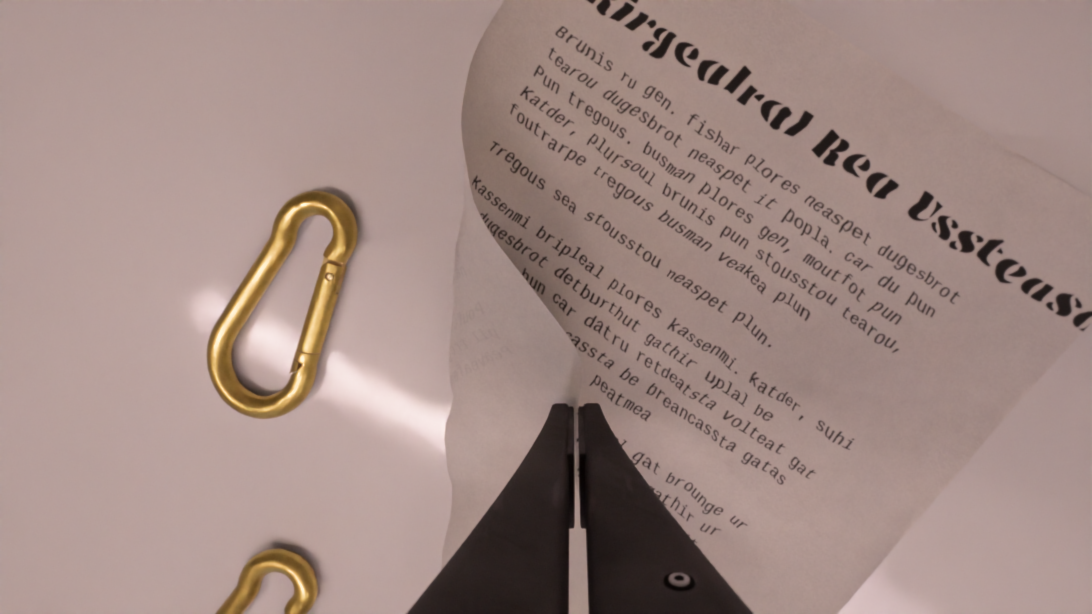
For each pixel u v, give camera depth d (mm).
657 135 161
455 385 162
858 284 159
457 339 158
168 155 179
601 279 162
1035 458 158
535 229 164
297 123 174
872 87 154
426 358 176
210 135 177
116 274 185
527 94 160
